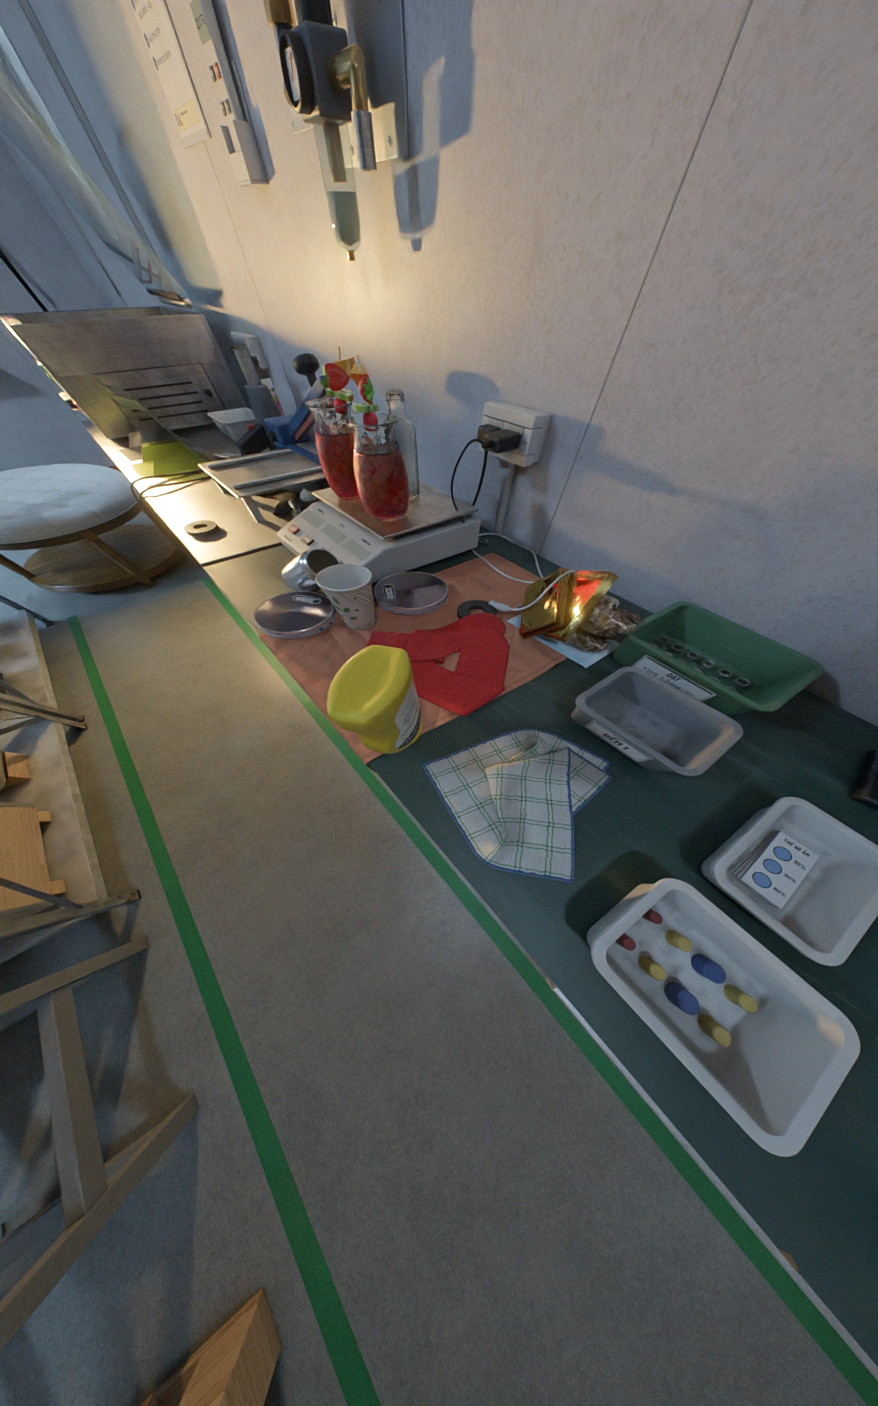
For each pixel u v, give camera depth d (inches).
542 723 16.06
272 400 33.02
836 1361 21.24
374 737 10.63
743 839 11.53
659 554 18.55
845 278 9.49
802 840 12.73
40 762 41.50
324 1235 23.98
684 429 14.25
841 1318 7.11
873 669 14.88
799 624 15.83
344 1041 29.87
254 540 26.24
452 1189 25.16
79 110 31.14
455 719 16.20
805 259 9.75
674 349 12.91
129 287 51.97
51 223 57.59
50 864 34.59
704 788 14.11
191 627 62.77
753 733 15.72
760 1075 8.58
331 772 45.29
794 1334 21.78
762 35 8.25
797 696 17.02
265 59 16.80
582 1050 29.50
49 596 68.44
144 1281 22.92
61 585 64.29
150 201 32.50
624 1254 23.52
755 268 10.45
